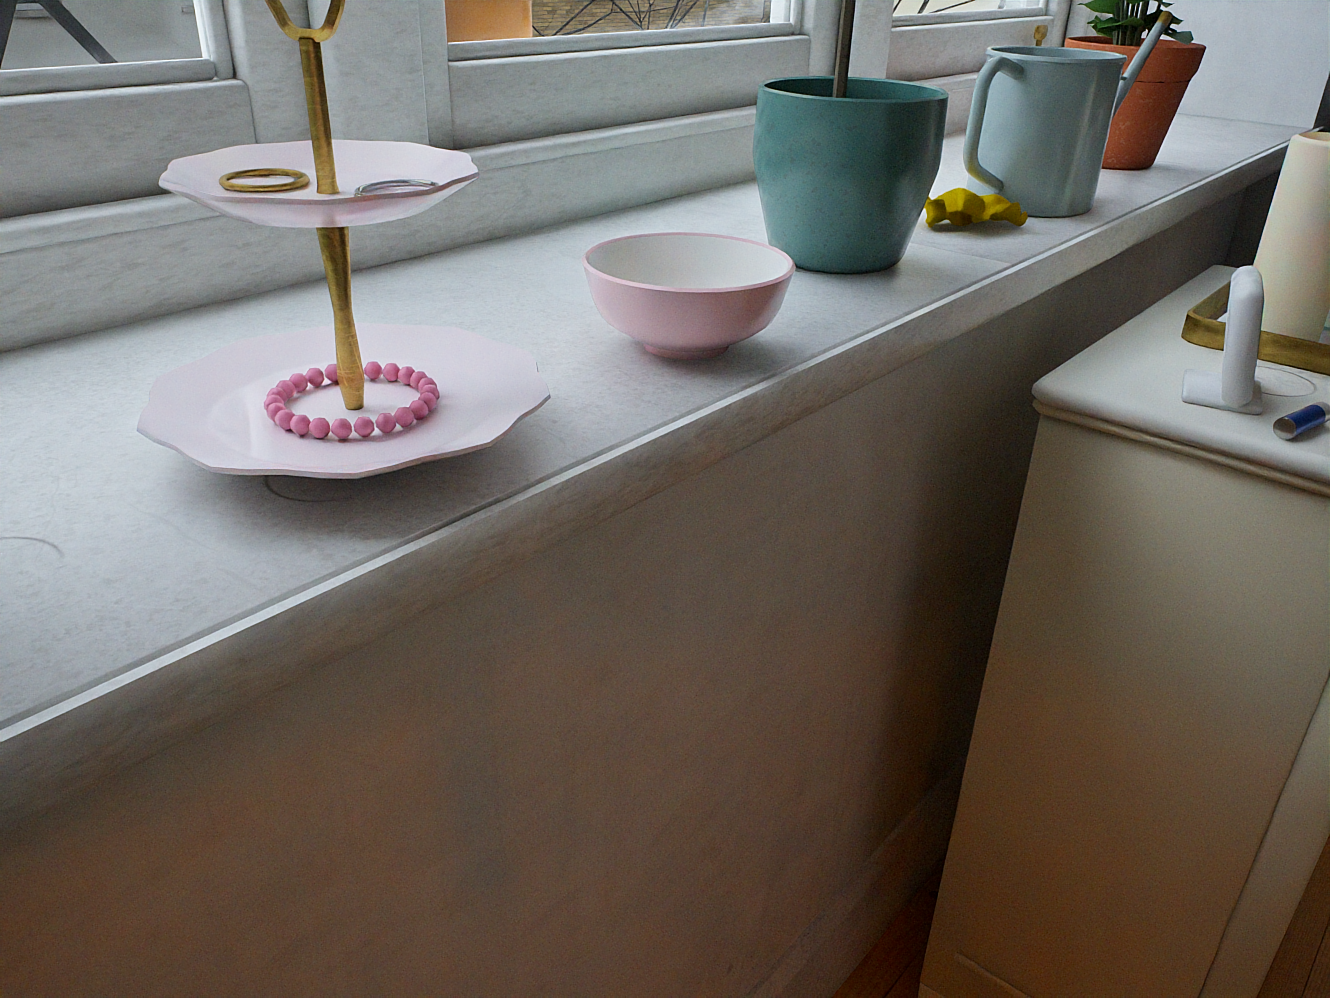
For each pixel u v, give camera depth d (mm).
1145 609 775
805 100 664
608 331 607
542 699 598
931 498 954
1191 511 728
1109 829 863
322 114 401
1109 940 902
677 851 793
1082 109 850
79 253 566
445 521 408
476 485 434
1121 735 825
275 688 356
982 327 914
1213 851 808
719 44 949
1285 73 1403
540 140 806
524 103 799
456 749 554
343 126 662
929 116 672
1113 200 964
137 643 333
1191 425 691
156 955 446
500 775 591
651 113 909
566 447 468
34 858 388
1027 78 848
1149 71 1032
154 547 384
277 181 432
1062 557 805
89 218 565
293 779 473
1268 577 710
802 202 696
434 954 599
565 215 833
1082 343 1144
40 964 404
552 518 436
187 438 419
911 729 1128
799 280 709
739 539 710
